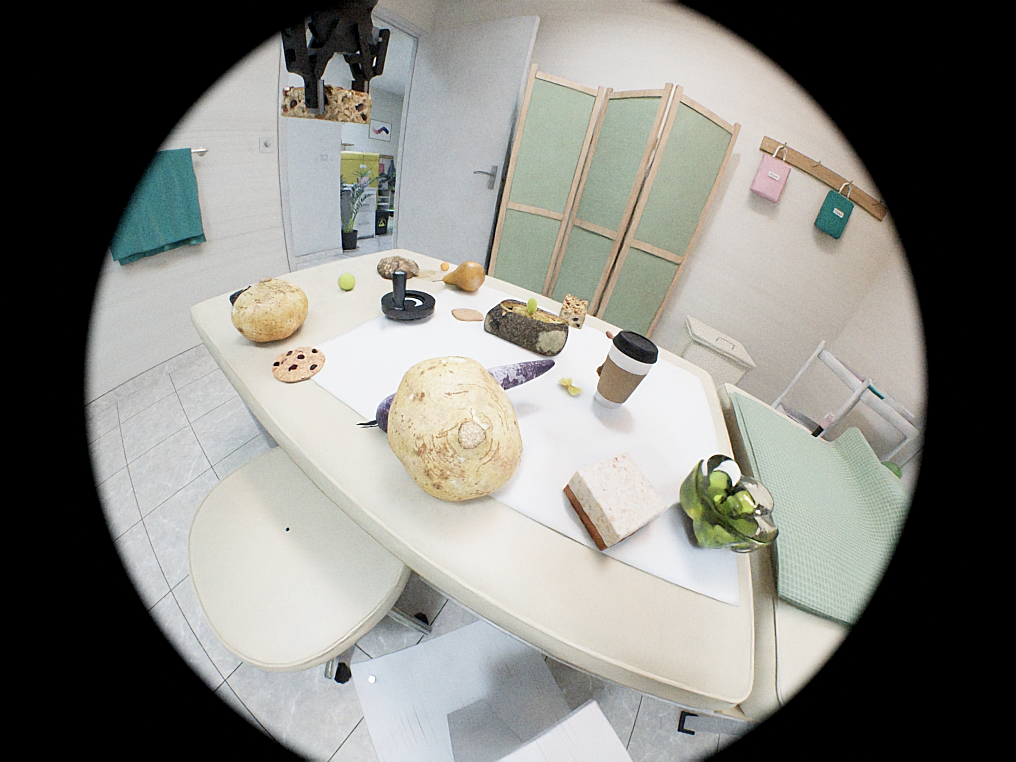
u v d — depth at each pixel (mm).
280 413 262
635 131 975
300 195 2053
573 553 217
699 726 375
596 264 1407
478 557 202
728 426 478
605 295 1415
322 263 2509
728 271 1269
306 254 2457
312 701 373
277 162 1022
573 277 1577
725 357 1178
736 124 801
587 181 1306
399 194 1931
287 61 132
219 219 920
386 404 251
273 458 391
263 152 922
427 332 447
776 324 1243
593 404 387
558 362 456
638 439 347
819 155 707
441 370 202
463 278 582
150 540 463
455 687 485
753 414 437
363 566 310
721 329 1440
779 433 404
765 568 229
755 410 451
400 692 447
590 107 1074
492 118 1274
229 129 715
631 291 1410
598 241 1357
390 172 5477
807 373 1241
